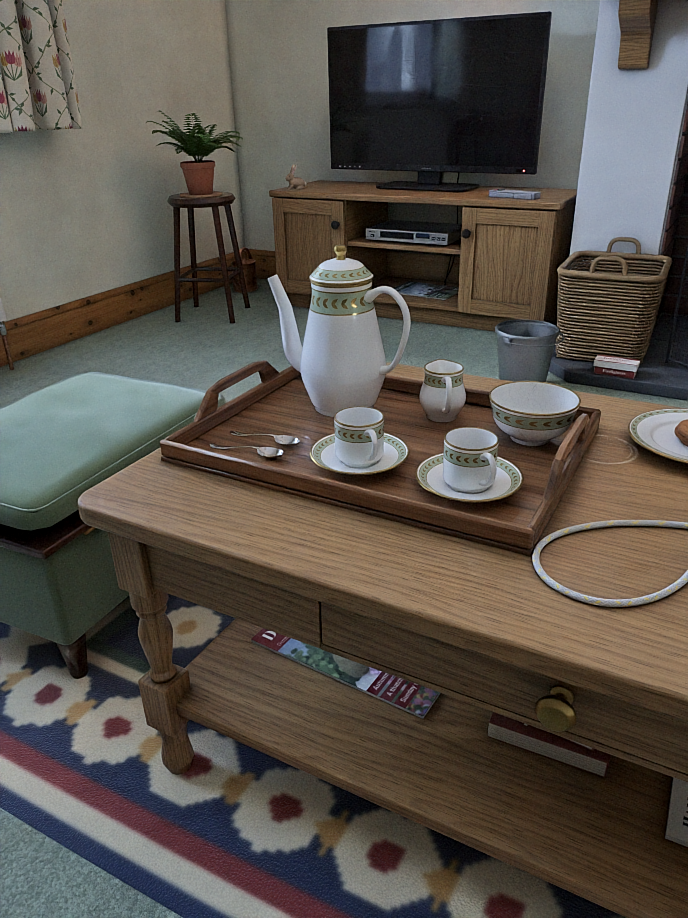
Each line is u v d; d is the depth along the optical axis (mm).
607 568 666
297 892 857
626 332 2285
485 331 2861
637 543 702
